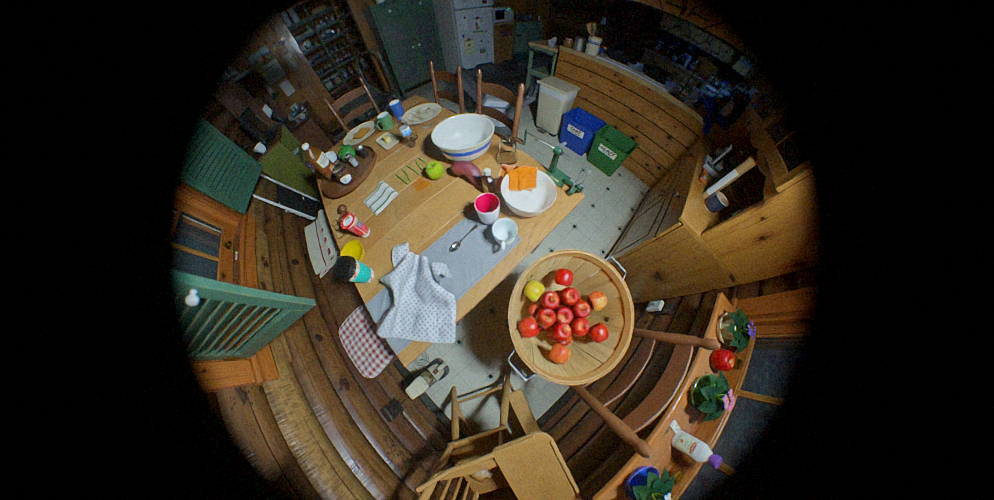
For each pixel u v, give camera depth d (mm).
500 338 1179
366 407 587
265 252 606
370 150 796
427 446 647
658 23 1497
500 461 369
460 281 577
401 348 499
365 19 1229
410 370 1095
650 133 1259
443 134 739
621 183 1650
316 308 759
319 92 1563
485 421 966
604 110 1455
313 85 1434
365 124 942
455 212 671
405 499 330
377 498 282
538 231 636
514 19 2345
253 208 622
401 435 607
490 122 688
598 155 1591
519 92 649
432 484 299
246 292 183
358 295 854
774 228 249
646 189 1629
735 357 308
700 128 873
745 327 292
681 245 616
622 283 558
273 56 814
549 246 1412
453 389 1007
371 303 550
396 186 733
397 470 432
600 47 1141
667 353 607
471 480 452
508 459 371
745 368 264
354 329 746
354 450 377
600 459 438
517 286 568
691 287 671
